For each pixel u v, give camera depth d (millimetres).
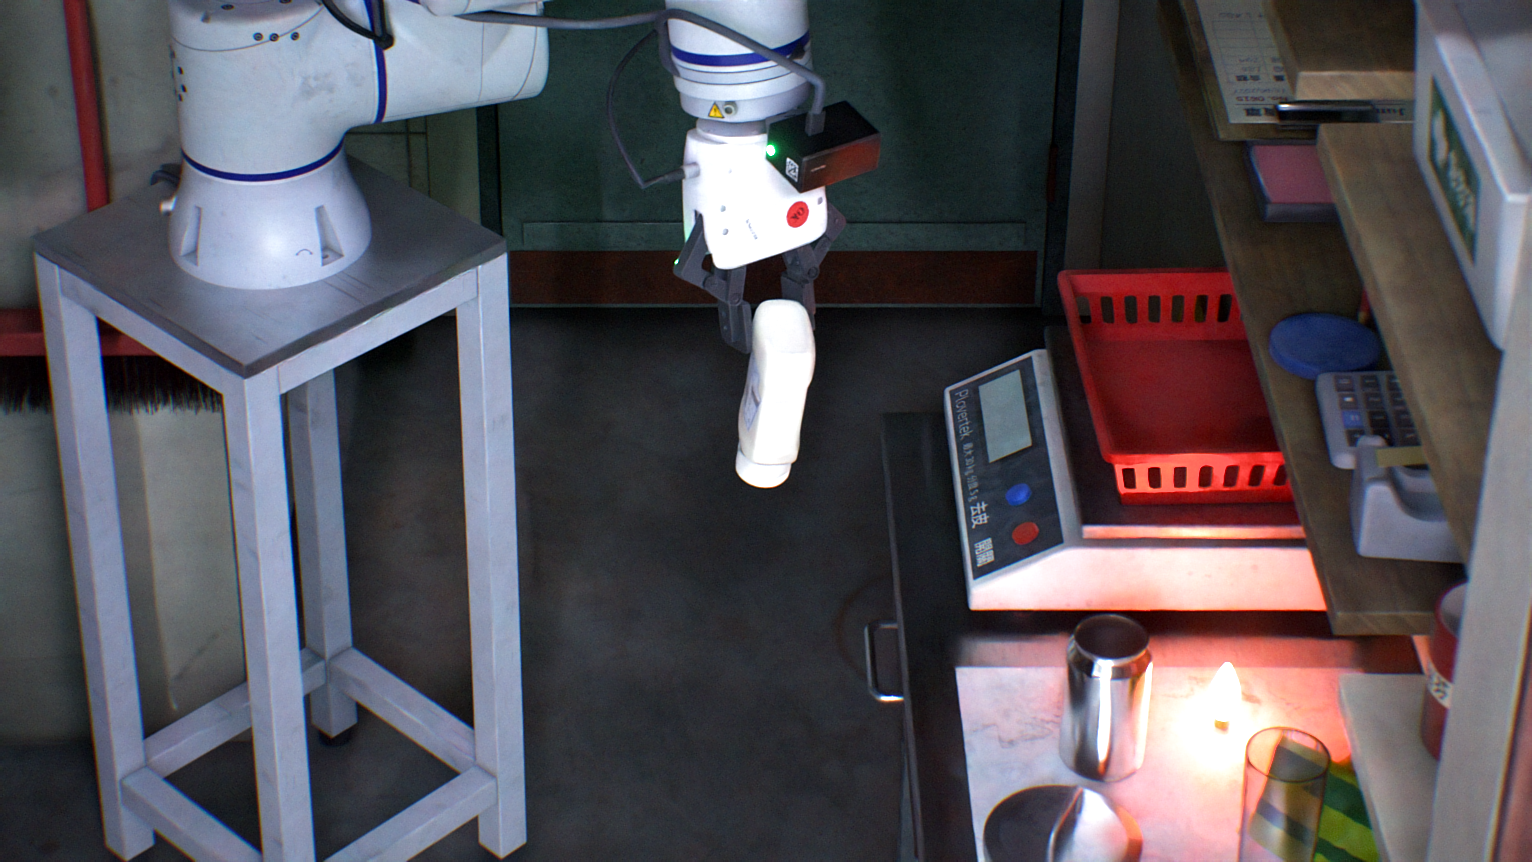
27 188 3314
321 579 3564
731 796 3634
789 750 3705
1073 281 2702
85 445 3217
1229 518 2504
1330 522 1961
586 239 4464
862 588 3979
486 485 3244
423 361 4423
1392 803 1780
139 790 3426
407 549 4038
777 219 2234
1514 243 1442
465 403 3215
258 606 3066
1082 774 2369
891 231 4469
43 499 3522
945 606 2564
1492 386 1462
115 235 3115
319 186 3026
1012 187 4442
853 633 3899
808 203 2247
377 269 3066
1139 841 2304
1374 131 1675
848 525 4096
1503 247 1450
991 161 4419
